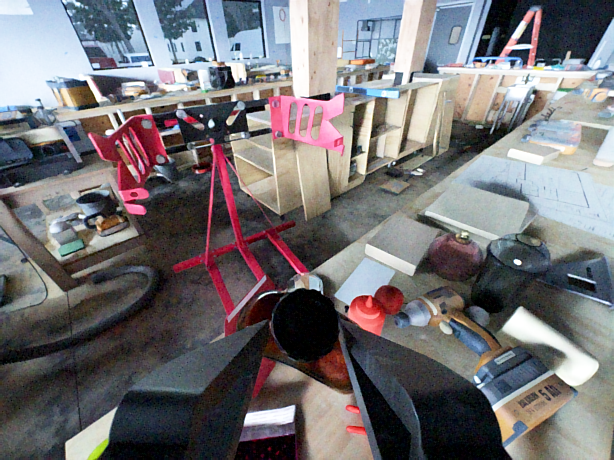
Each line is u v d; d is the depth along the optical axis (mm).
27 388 1319
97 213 1957
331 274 647
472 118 5024
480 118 4924
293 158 2168
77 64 5478
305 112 2091
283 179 2198
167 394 62
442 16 6194
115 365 1399
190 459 58
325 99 2448
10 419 1209
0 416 1220
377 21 7344
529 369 378
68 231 1966
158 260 2084
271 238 2069
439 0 6076
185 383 66
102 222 1981
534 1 6259
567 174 1049
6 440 1143
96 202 2056
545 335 429
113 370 1377
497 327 513
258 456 358
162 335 1535
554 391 351
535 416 328
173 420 58
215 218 2565
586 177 1021
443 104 3365
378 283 616
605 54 4636
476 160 1205
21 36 4834
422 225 741
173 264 2039
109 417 411
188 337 1519
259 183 2908
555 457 353
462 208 809
